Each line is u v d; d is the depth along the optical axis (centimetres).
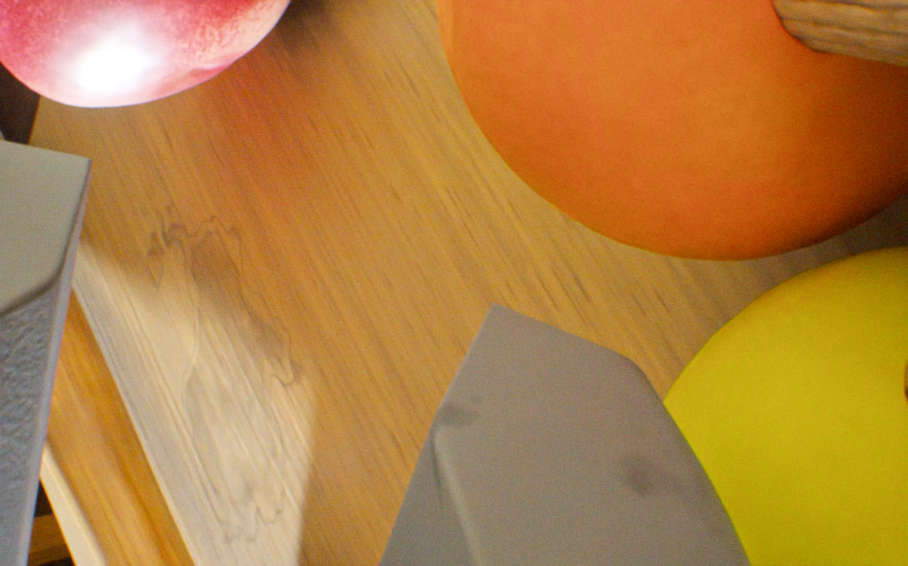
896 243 18.2
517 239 24.7
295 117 30.0
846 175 14.0
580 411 10.4
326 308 30.3
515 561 8.3
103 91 26.7
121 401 38.6
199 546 38.1
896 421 12.4
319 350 30.9
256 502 34.8
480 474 9.1
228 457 35.6
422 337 27.6
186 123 34.3
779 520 12.6
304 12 29.0
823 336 13.3
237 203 32.8
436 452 9.3
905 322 13.0
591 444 10.0
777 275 20.0
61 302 10.9
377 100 27.4
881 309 13.2
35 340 9.7
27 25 25.6
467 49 14.8
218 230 33.8
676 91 13.3
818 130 13.5
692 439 13.7
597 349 11.6
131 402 40.2
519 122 14.6
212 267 34.4
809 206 14.2
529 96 14.2
